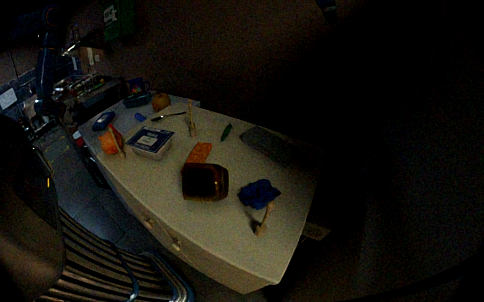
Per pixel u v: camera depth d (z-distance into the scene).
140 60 1.031
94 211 1.160
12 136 0.120
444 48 0.137
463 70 0.095
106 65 1.320
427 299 0.068
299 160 0.468
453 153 0.132
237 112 0.910
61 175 1.385
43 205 0.161
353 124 0.631
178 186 0.383
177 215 0.326
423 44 0.220
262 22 0.569
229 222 0.324
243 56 0.708
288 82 0.686
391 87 0.449
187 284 0.781
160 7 0.694
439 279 0.073
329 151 0.767
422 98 0.254
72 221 0.319
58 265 0.131
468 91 0.091
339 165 0.775
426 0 0.141
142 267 0.599
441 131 0.173
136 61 1.058
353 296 0.248
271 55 0.648
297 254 1.072
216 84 0.868
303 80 0.647
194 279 0.905
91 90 1.192
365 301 0.202
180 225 0.310
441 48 0.147
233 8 0.574
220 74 0.821
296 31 0.533
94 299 0.227
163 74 1.005
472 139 0.088
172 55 0.881
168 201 0.350
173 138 0.518
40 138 1.946
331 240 0.652
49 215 0.167
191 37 0.755
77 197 1.222
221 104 0.930
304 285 0.615
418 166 0.242
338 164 0.776
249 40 0.647
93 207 1.189
